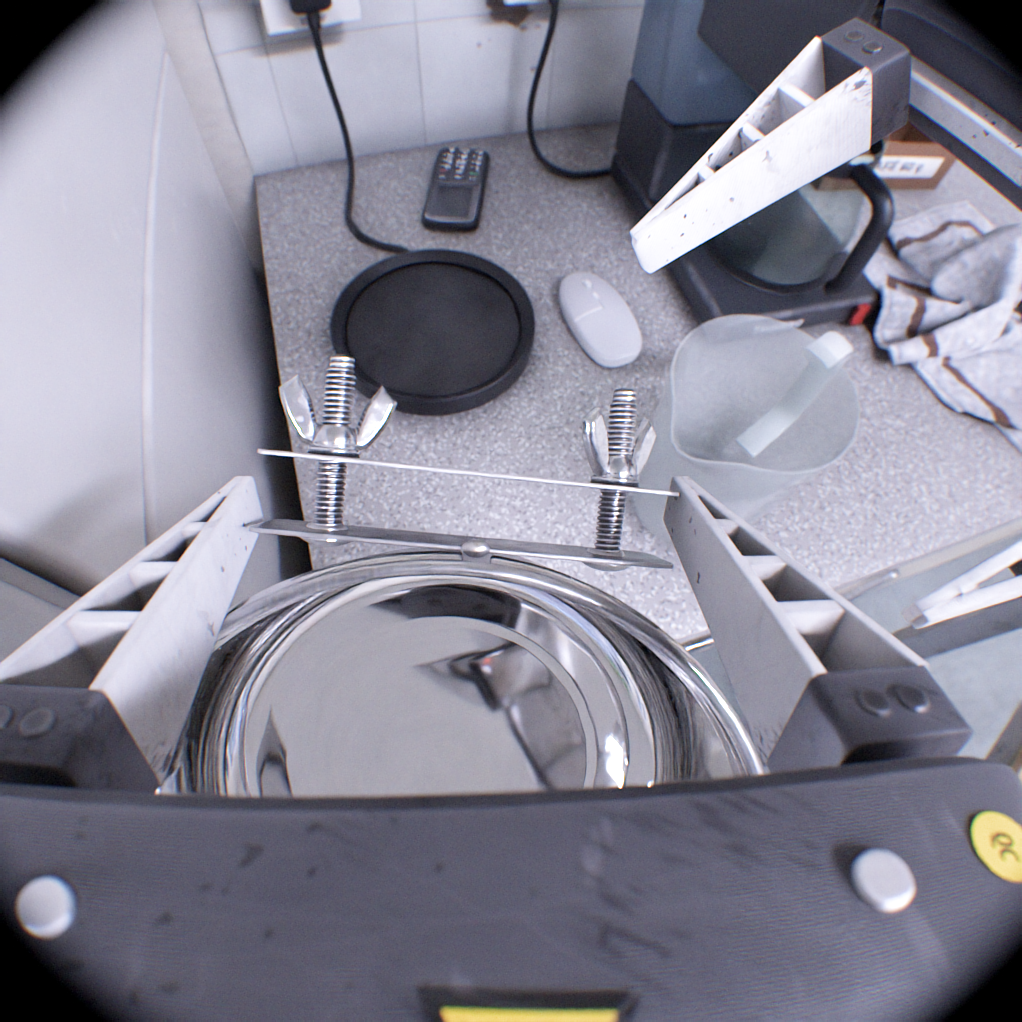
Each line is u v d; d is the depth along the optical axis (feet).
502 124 2.149
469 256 1.783
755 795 0.181
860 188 1.363
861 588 1.912
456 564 0.374
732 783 0.188
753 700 0.316
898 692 0.248
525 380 1.678
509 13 1.772
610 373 1.705
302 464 1.524
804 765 0.263
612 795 0.182
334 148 2.032
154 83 1.299
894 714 0.240
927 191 2.237
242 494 0.396
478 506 1.499
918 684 0.254
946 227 2.073
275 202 1.959
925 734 0.231
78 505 0.657
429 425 1.596
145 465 0.896
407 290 1.733
